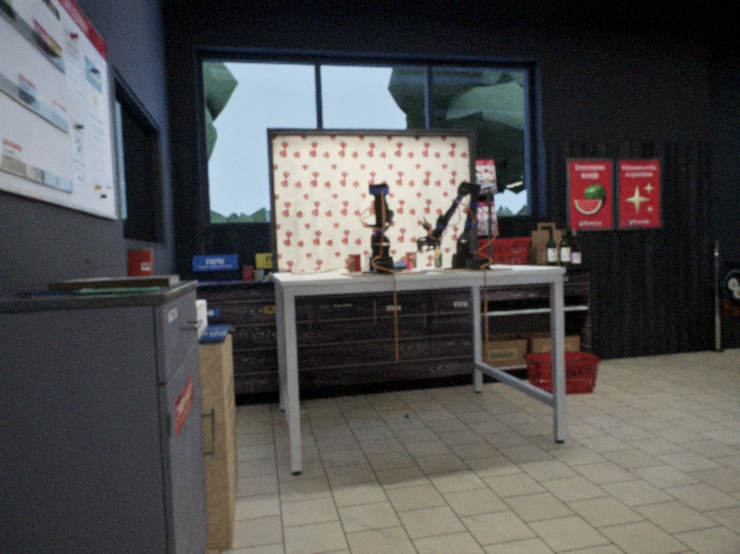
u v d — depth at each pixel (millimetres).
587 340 4216
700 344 4940
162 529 1188
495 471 2475
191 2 3977
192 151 3990
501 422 3167
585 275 4171
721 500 2120
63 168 1676
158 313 1171
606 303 4730
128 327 1158
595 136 4678
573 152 4611
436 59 4477
